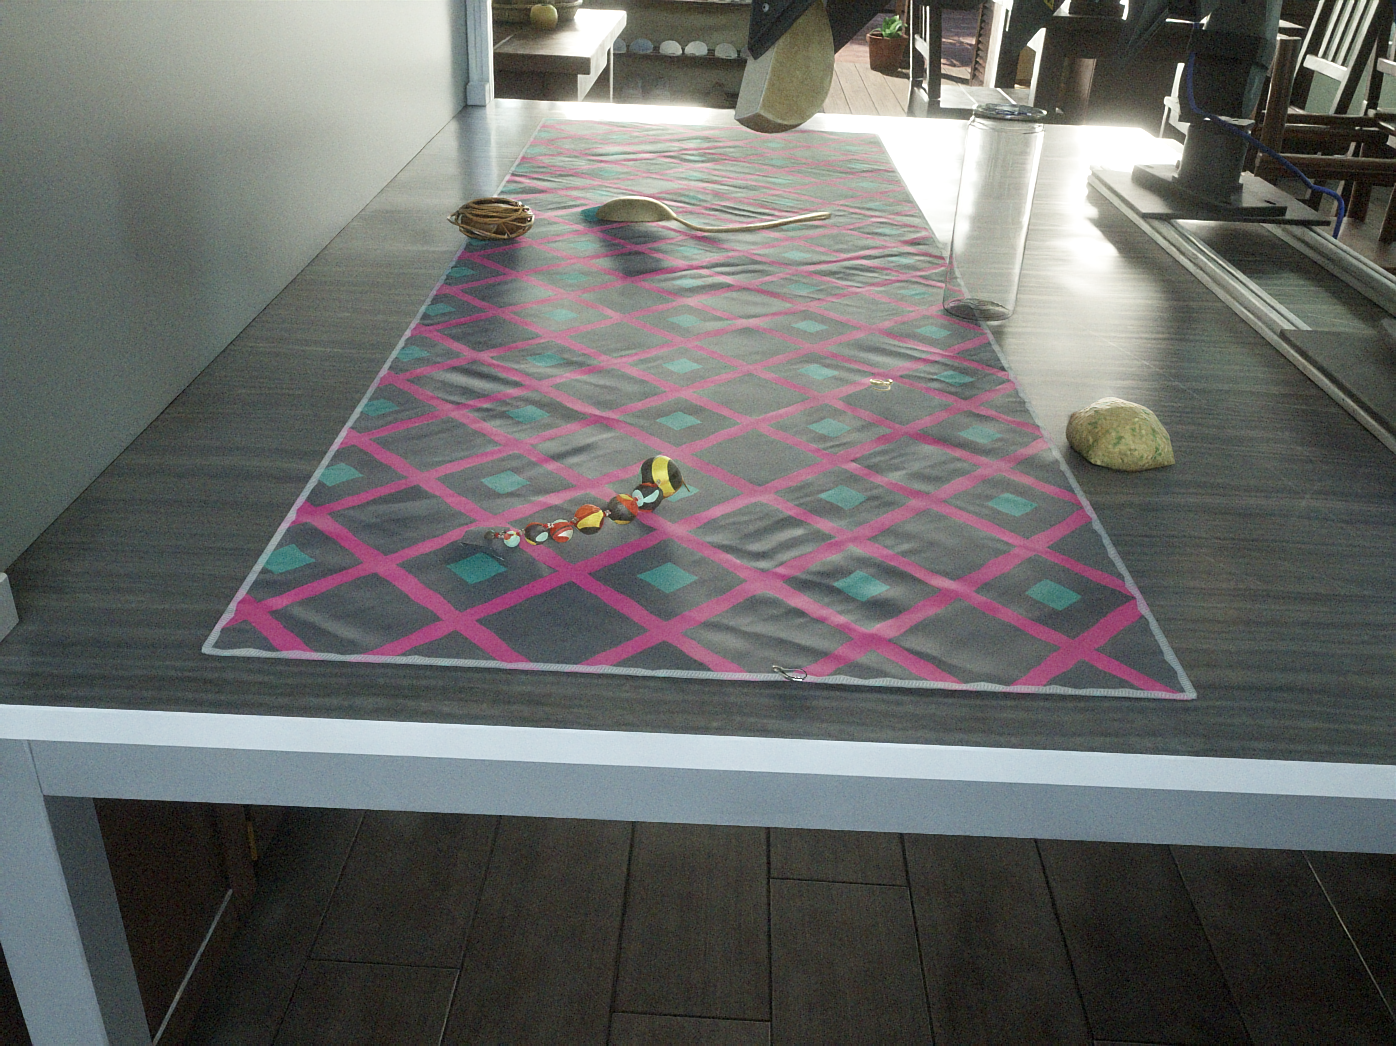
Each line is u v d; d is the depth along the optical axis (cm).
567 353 88.6
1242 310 102.0
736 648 56.7
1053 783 52.1
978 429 79.8
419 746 51.7
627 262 108.6
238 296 88.9
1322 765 51.4
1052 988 139.4
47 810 55.3
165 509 66.1
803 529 66.9
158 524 64.6
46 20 61.5
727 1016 134.1
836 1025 133.7
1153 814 54.1
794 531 66.7
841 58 777.2
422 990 135.4
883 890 151.5
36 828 55.5
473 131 155.0
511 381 83.6
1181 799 53.6
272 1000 133.5
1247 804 53.7
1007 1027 134.4
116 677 52.9
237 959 138.1
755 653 56.4
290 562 61.7
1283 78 185.0
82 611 57.2
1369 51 364.3
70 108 64.2
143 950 110.3
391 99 129.8
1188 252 113.8
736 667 55.4
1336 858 159.8
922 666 56.0
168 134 76.1
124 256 70.9
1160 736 52.4
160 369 76.4
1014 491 72.1
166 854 113.9
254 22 89.6
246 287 90.4
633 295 100.7
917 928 146.4
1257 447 79.3
